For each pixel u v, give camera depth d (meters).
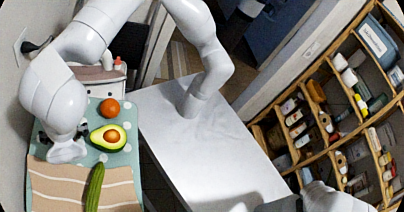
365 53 1.168
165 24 0.930
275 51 2.509
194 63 2.294
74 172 0.444
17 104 0.381
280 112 1.695
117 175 0.500
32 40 0.421
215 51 0.638
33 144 0.416
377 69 1.065
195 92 0.728
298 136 1.627
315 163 1.531
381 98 0.951
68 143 0.316
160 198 1.322
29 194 0.334
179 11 0.415
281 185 0.856
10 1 0.217
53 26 0.587
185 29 0.461
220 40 2.213
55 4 0.528
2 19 0.211
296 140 1.584
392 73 0.771
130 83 1.274
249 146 0.910
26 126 0.456
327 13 0.967
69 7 0.708
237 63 2.673
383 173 0.748
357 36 0.959
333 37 1.158
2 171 0.263
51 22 0.550
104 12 0.212
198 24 0.447
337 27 1.073
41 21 0.451
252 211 0.722
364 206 0.150
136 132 0.601
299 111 1.493
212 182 0.733
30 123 0.493
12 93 0.343
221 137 0.873
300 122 1.686
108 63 0.602
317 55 1.316
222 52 0.641
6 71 0.292
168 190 1.383
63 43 0.188
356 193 0.983
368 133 0.907
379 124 1.034
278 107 1.723
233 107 1.874
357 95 1.018
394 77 0.754
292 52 1.264
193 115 0.833
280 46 2.436
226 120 0.941
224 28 2.126
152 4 0.833
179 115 0.846
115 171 0.503
